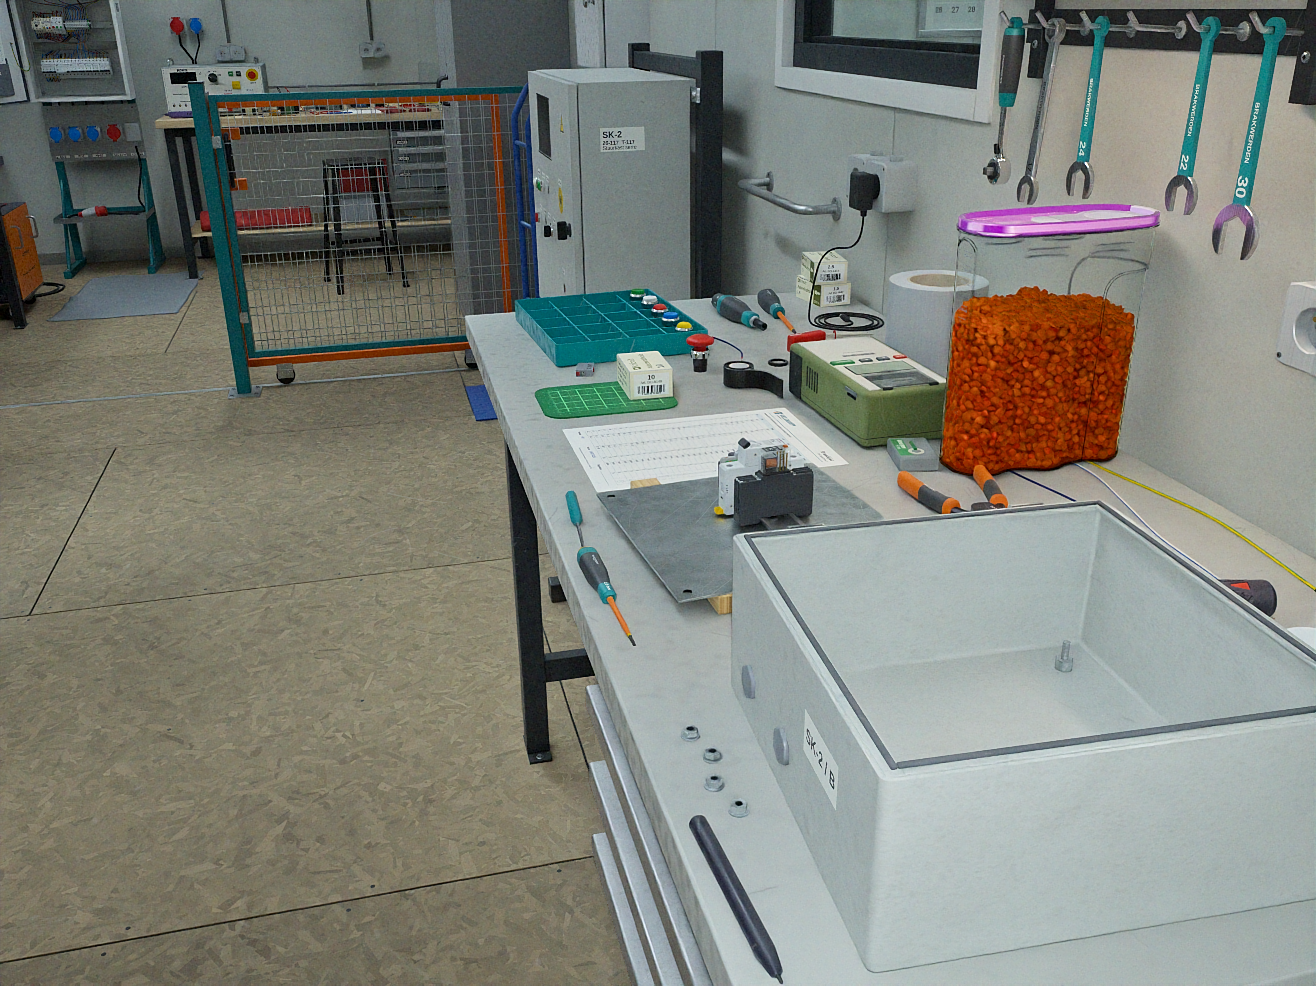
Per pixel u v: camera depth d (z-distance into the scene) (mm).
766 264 2536
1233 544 1117
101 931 1859
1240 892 659
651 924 924
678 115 2543
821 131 2157
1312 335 1025
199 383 4596
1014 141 1528
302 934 1847
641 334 1776
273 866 1995
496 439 3957
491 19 4387
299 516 3375
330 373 4701
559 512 1207
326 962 1792
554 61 4500
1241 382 1171
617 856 1008
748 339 1823
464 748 2306
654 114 2529
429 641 2698
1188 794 621
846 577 877
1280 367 1118
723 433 1423
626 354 1599
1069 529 900
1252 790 629
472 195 4615
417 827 2085
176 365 4835
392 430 4055
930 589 896
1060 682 889
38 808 2148
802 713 705
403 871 1979
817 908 674
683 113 2544
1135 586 860
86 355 4993
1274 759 623
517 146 4165
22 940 1843
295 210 6559
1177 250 1242
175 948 1823
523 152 4385
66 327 5443
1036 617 927
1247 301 1151
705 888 691
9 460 3828
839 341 1538
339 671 2581
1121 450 1353
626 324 1826
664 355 1738
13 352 5052
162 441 3980
